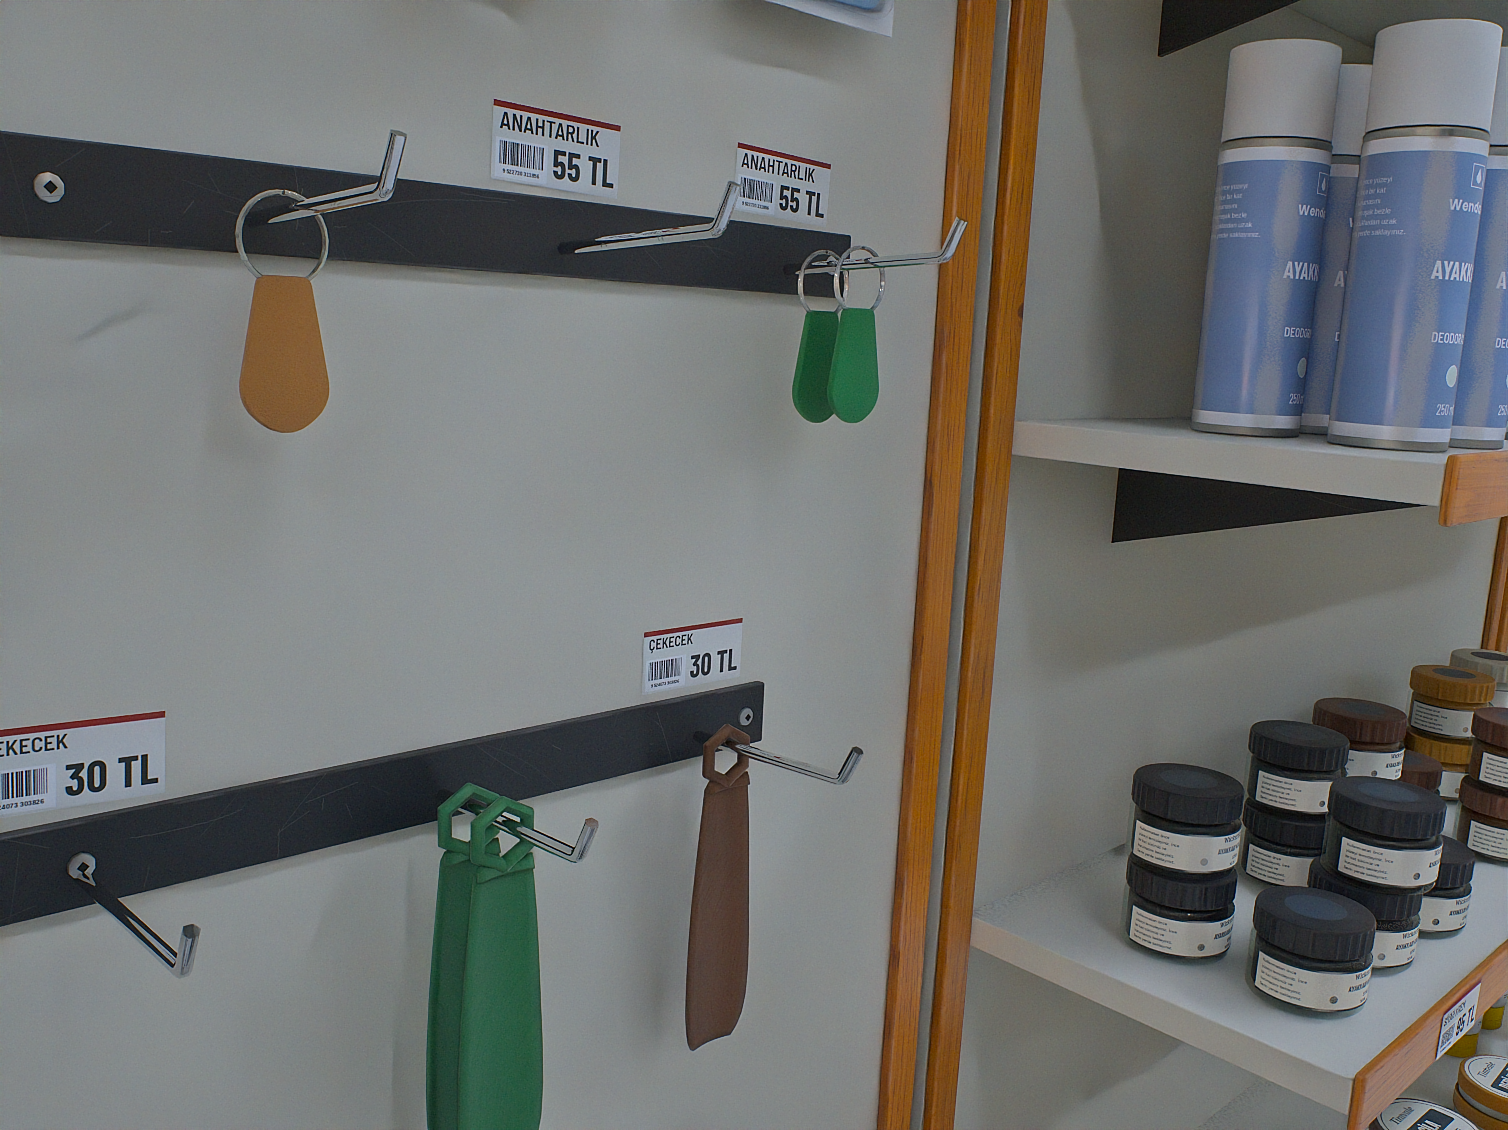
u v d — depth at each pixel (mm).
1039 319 691
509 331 470
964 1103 771
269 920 443
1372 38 886
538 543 494
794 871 628
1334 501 679
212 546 409
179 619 405
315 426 425
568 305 485
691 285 518
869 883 671
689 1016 557
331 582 438
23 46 350
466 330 458
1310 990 628
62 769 388
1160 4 722
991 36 614
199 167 382
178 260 387
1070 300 708
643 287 508
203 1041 433
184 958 325
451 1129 483
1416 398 586
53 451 372
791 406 575
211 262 394
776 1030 639
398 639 460
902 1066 705
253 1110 450
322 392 395
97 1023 408
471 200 445
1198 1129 1011
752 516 569
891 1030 696
